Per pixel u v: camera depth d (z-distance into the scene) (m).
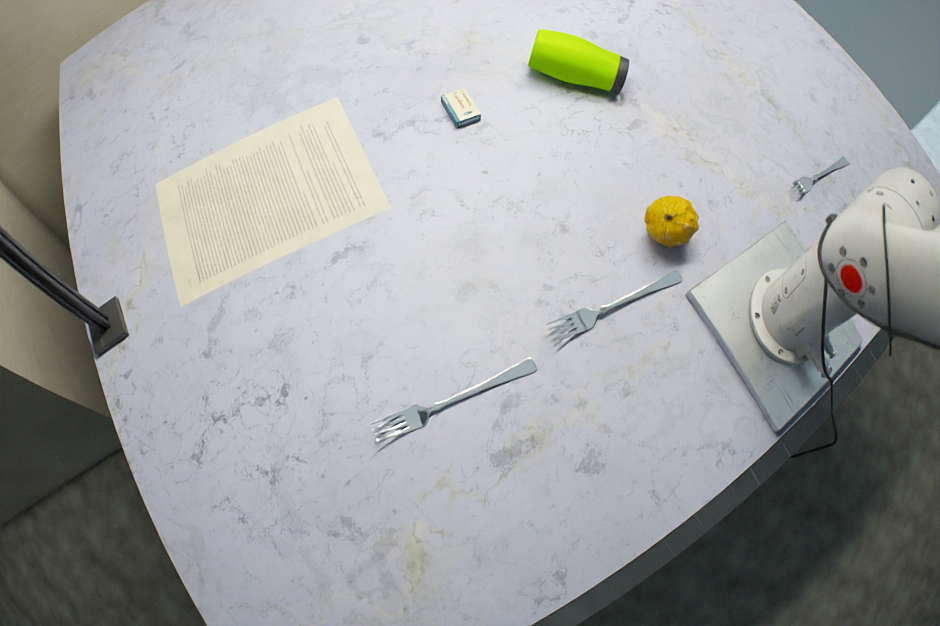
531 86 0.786
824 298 0.459
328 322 0.661
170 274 0.681
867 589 1.289
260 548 0.567
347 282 0.678
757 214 0.720
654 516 0.585
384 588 0.557
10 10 0.669
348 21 0.840
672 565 1.379
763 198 0.730
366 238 0.698
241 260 0.687
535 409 0.628
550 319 0.664
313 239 0.697
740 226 0.712
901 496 1.399
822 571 1.336
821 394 0.631
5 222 1.021
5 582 1.222
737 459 0.605
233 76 0.801
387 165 0.735
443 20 0.838
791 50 0.857
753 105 0.793
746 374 0.626
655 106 0.780
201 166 0.739
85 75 0.833
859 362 0.648
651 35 0.839
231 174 0.733
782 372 0.626
